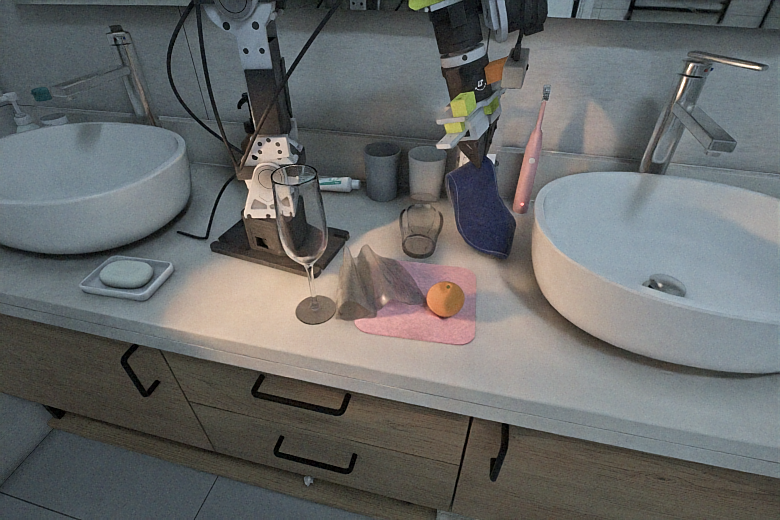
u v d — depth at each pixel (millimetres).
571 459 574
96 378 788
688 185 635
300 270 647
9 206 580
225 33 797
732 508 557
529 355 528
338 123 858
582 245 675
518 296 615
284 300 608
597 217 683
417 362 520
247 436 782
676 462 523
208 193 863
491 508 726
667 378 499
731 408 466
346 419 652
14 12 873
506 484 660
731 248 638
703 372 506
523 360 522
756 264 614
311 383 611
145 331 588
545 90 655
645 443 476
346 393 604
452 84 524
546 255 519
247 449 821
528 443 574
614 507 627
